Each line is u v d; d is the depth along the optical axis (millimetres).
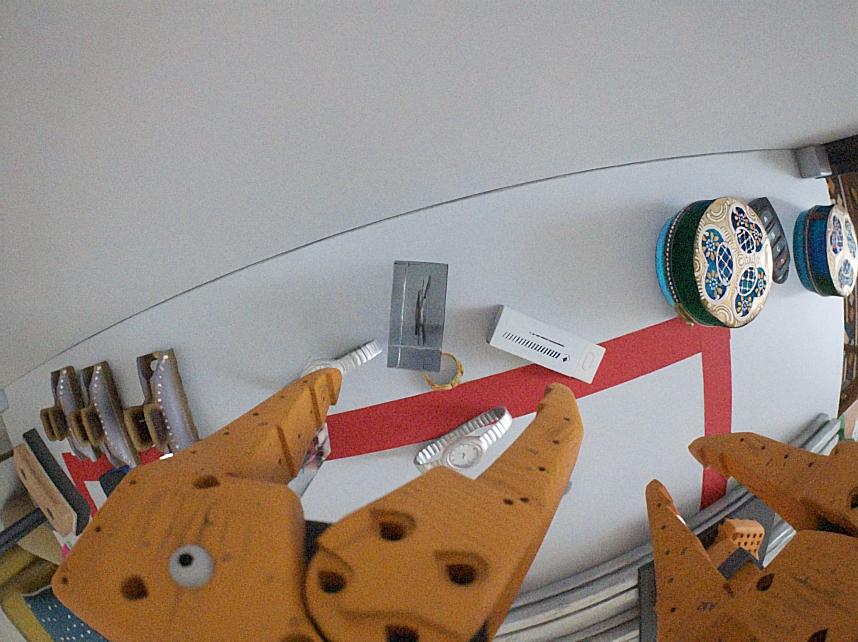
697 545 66
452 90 71
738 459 75
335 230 194
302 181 103
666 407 210
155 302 206
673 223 177
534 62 63
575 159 162
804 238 173
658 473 216
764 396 207
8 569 309
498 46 55
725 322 160
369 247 206
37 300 85
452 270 206
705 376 207
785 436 210
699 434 212
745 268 153
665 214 196
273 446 76
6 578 278
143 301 186
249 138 65
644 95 85
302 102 59
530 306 206
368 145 91
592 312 205
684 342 205
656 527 82
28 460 209
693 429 212
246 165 77
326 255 207
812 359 201
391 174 124
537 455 69
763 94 76
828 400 204
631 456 215
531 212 200
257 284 211
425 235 204
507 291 206
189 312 215
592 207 198
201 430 225
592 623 237
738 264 153
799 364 202
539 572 229
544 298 206
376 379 215
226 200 94
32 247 53
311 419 97
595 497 220
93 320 170
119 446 205
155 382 191
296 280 210
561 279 204
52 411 185
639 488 218
